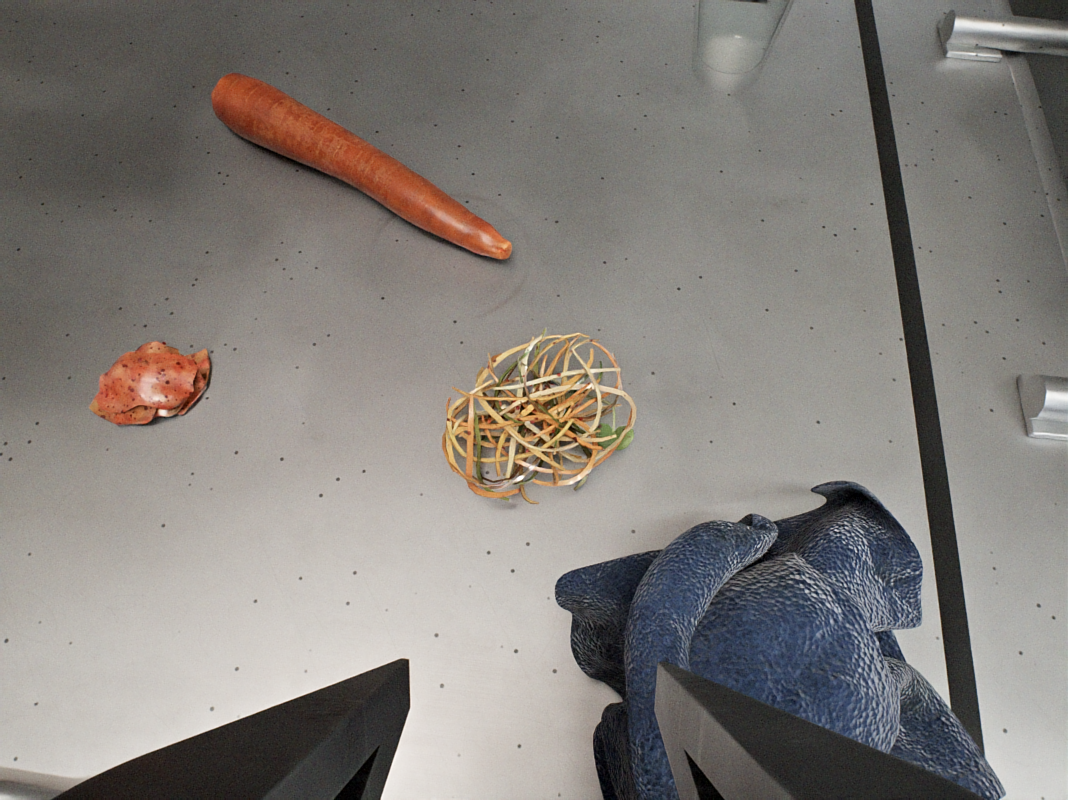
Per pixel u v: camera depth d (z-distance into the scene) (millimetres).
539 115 392
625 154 379
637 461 302
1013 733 254
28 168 377
